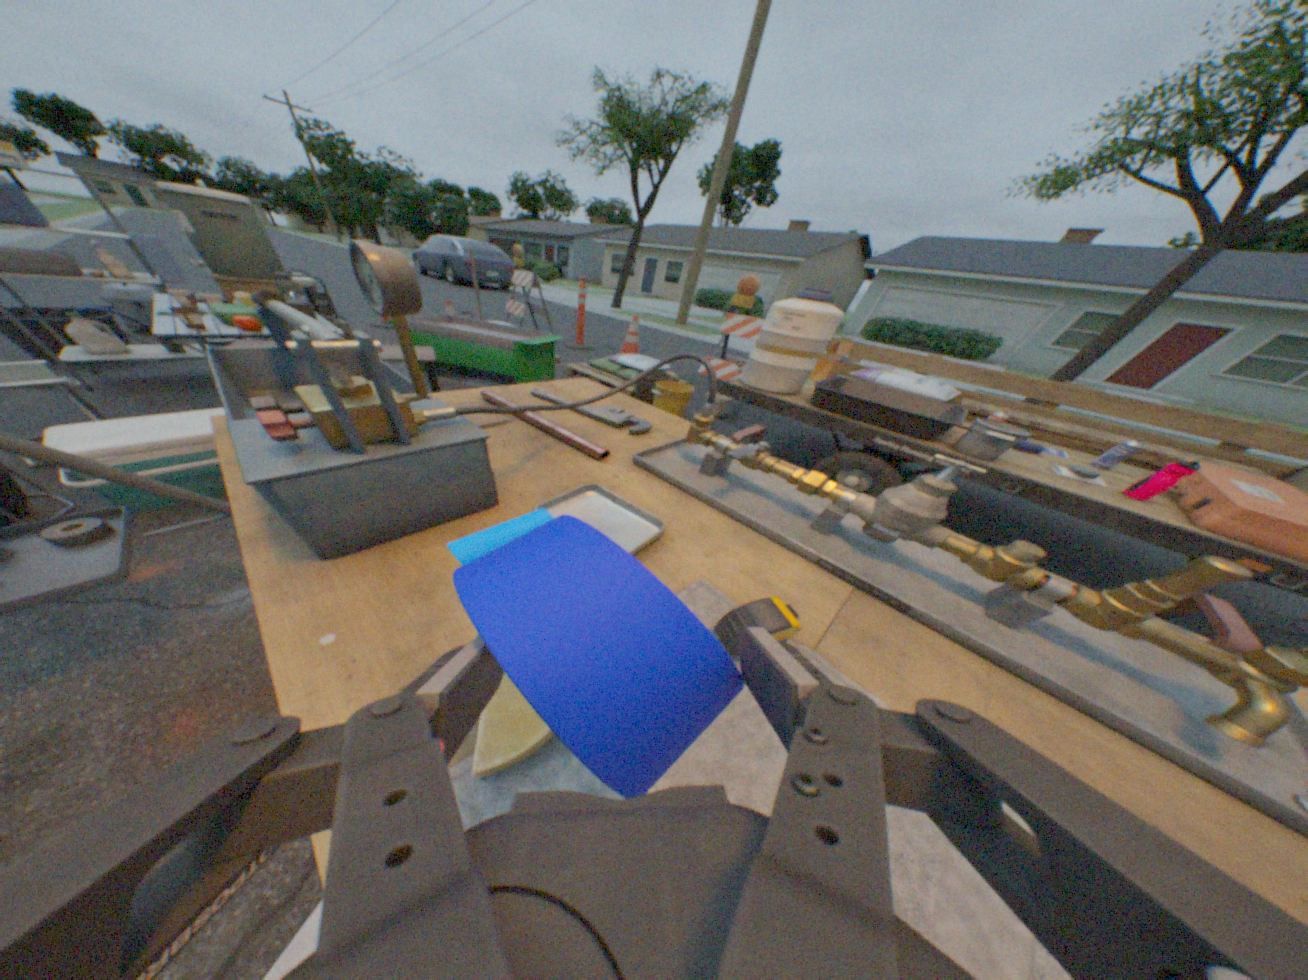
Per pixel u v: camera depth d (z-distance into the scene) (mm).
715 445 588
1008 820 61
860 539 506
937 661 347
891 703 303
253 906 577
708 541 461
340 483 308
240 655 901
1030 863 54
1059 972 183
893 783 64
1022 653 366
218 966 527
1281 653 289
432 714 72
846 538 503
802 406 1851
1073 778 52
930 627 384
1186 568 305
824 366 2444
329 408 291
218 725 773
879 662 337
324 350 255
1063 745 292
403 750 52
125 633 909
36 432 1582
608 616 95
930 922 194
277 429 279
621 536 441
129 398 1958
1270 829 259
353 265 300
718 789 52
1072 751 288
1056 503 1345
